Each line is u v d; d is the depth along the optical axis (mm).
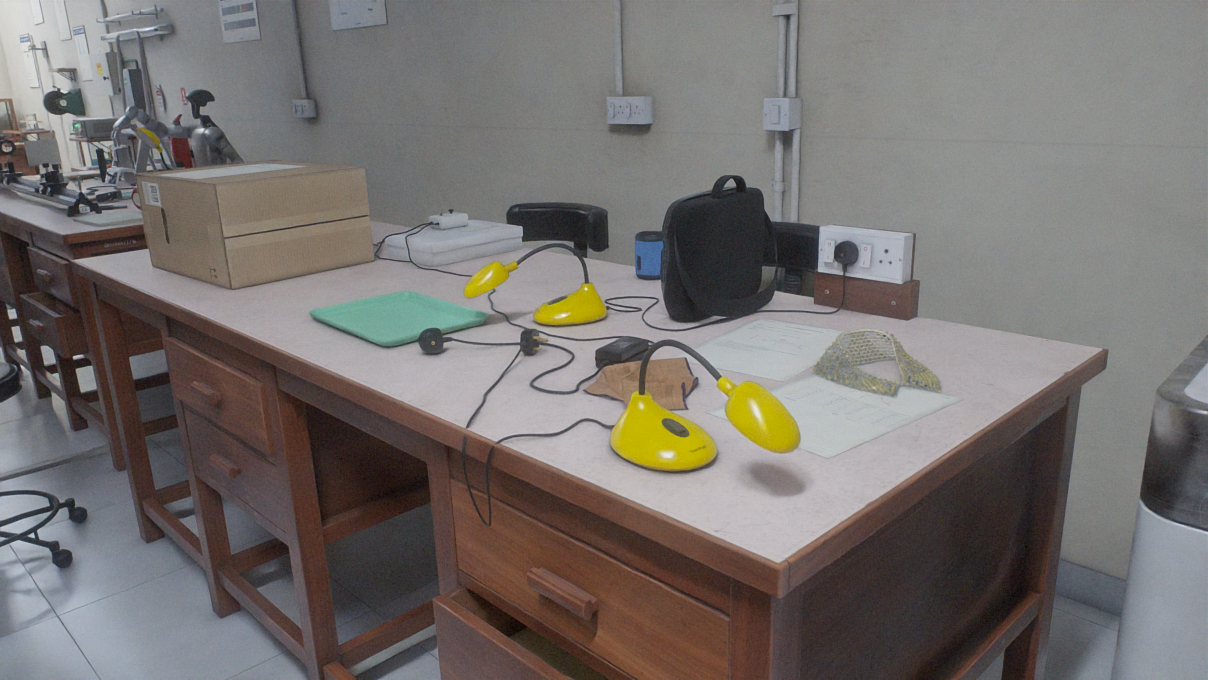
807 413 1209
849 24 2368
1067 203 2079
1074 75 2007
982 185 2212
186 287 2115
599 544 1087
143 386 3820
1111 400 2108
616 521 1003
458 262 2284
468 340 1604
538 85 3310
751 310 1699
